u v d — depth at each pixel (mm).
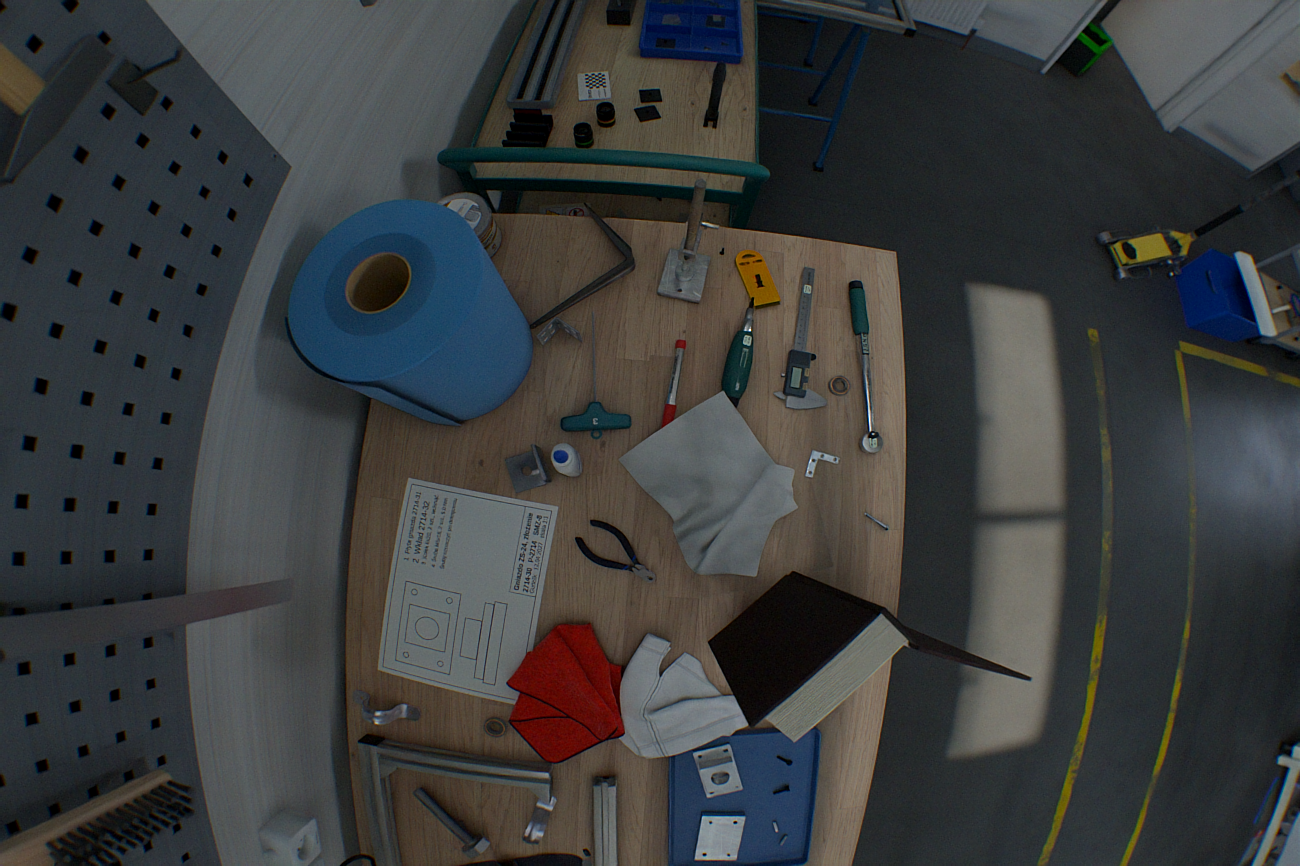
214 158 277
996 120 1964
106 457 224
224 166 290
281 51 339
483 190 805
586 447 660
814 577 643
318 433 560
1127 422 1682
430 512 629
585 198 1133
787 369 686
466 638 600
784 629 482
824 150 1702
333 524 601
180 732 253
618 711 576
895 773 1373
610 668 596
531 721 580
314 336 424
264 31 304
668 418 659
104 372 218
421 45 595
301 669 501
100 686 190
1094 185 1941
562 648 580
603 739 555
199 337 308
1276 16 1003
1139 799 1344
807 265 732
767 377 693
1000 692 1444
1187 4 1557
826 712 369
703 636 620
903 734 1404
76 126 147
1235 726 1419
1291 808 1243
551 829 548
